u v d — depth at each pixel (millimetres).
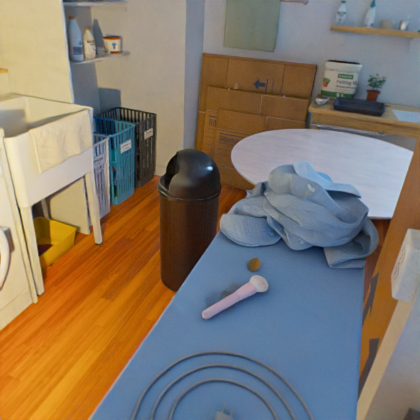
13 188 1653
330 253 867
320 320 712
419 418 792
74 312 1861
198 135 3237
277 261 864
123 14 2791
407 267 673
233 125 3019
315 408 557
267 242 915
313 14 2624
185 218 1770
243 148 1885
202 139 3235
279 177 977
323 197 873
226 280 797
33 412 1410
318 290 786
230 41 2837
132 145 2828
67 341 1706
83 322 1808
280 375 598
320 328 695
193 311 715
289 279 811
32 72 2055
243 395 570
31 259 1847
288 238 895
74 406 1440
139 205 2820
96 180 2460
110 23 2862
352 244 919
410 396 776
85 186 2497
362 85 2696
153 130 3021
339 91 2622
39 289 1926
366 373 1082
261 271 830
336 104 2505
